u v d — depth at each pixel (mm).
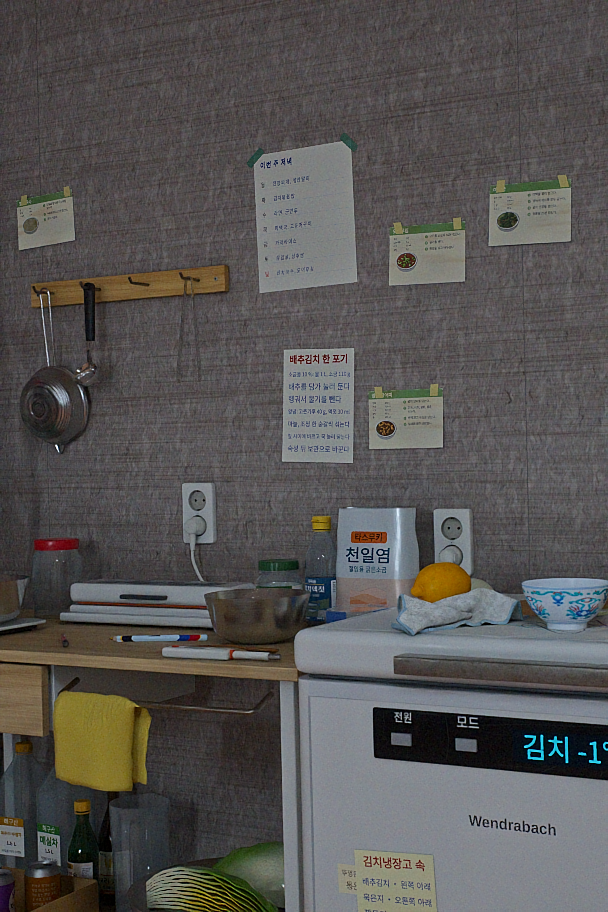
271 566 2637
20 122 3099
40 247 3080
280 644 2449
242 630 2422
